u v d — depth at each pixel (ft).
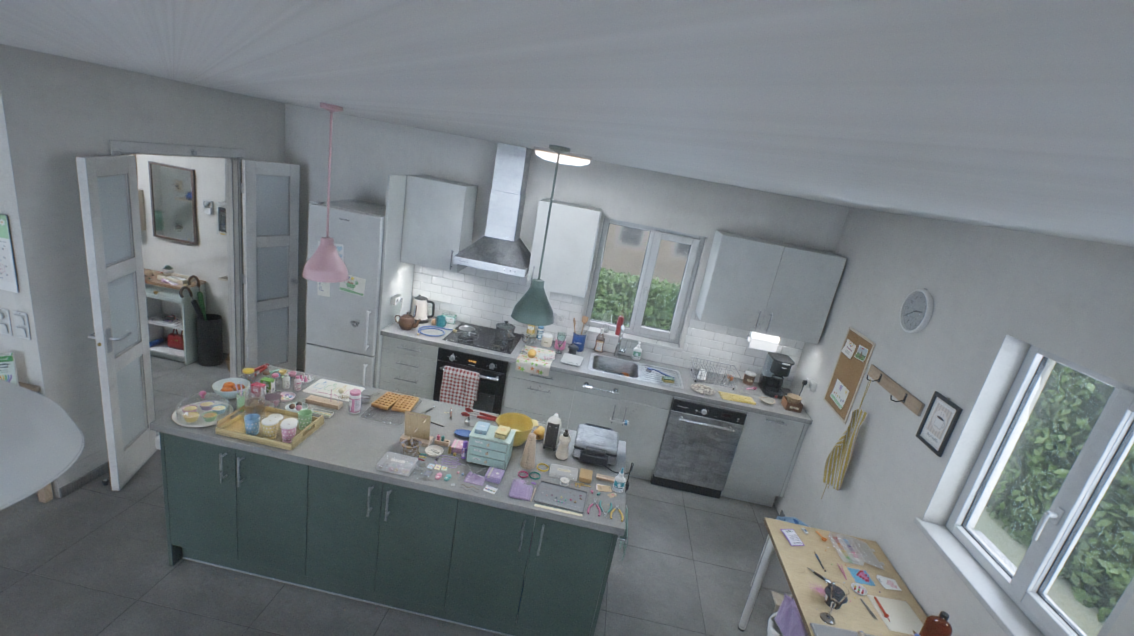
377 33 1.316
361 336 13.658
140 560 9.170
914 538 8.527
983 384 7.713
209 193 15.329
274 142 14.216
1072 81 0.716
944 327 8.837
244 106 12.886
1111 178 1.463
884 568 8.735
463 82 2.012
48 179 8.855
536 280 8.147
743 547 12.418
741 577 11.429
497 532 8.172
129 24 2.134
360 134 14.343
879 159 2.020
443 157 14.267
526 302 8.126
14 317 9.044
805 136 1.757
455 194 13.398
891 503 9.307
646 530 12.387
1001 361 7.580
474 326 15.310
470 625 9.047
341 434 8.838
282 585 9.193
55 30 3.199
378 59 1.801
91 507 10.106
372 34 1.343
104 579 8.701
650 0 0.703
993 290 7.891
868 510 9.961
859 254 12.411
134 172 10.078
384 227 12.964
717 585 11.068
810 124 1.489
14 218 8.554
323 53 1.914
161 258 16.111
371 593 9.102
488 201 14.470
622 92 1.537
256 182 13.398
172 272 15.942
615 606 10.051
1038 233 7.118
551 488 8.407
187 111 11.298
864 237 12.333
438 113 4.661
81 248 9.636
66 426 3.122
